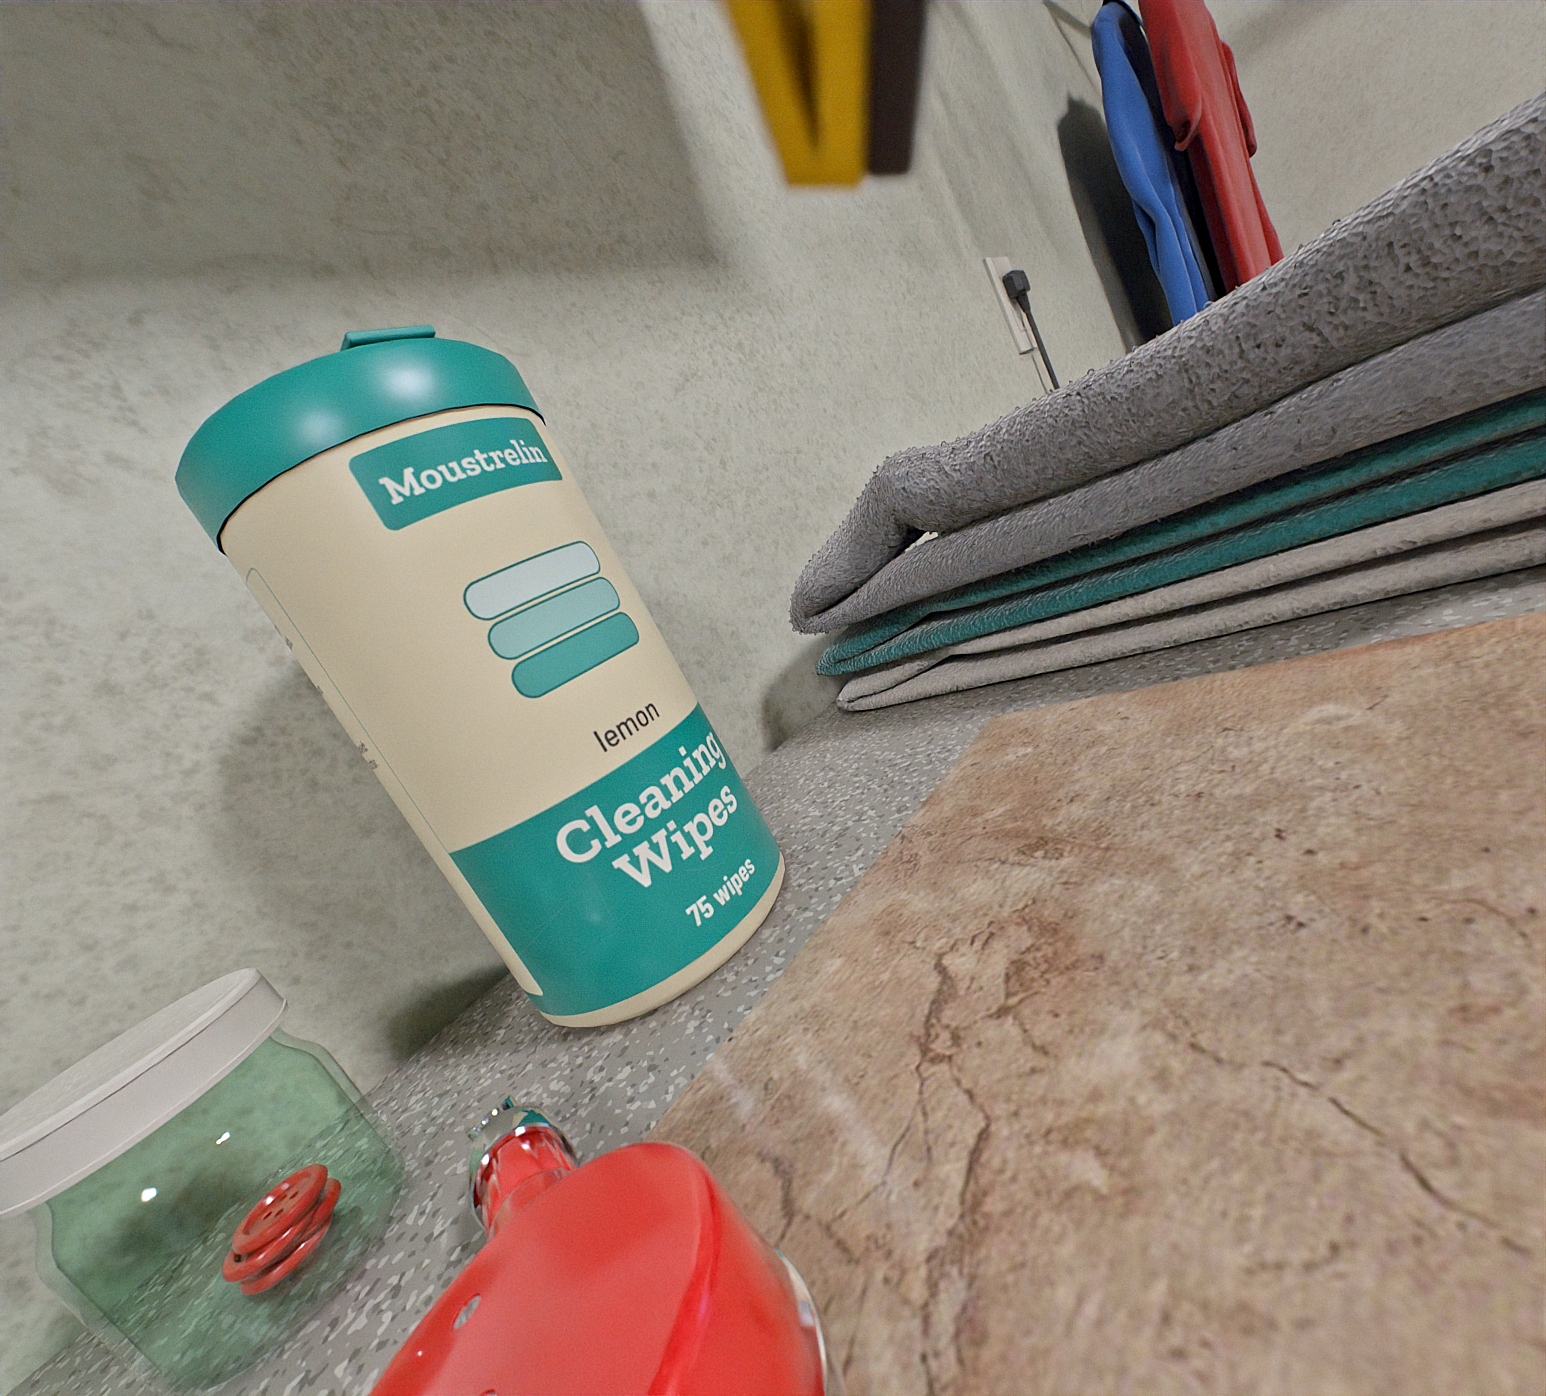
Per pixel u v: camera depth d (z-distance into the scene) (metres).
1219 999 0.117
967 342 0.726
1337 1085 0.096
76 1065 0.171
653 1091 0.172
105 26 0.267
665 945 0.200
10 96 0.245
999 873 0.183
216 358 0.271
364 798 0.279
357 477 0.168
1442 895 0.115
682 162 0.475
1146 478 0.244
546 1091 0.194
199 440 0.166
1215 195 0.986
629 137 0.445
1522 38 1.034
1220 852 0.150
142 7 0.277
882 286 0.628
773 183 0.543
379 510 0.170
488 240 0.362
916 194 0.708
